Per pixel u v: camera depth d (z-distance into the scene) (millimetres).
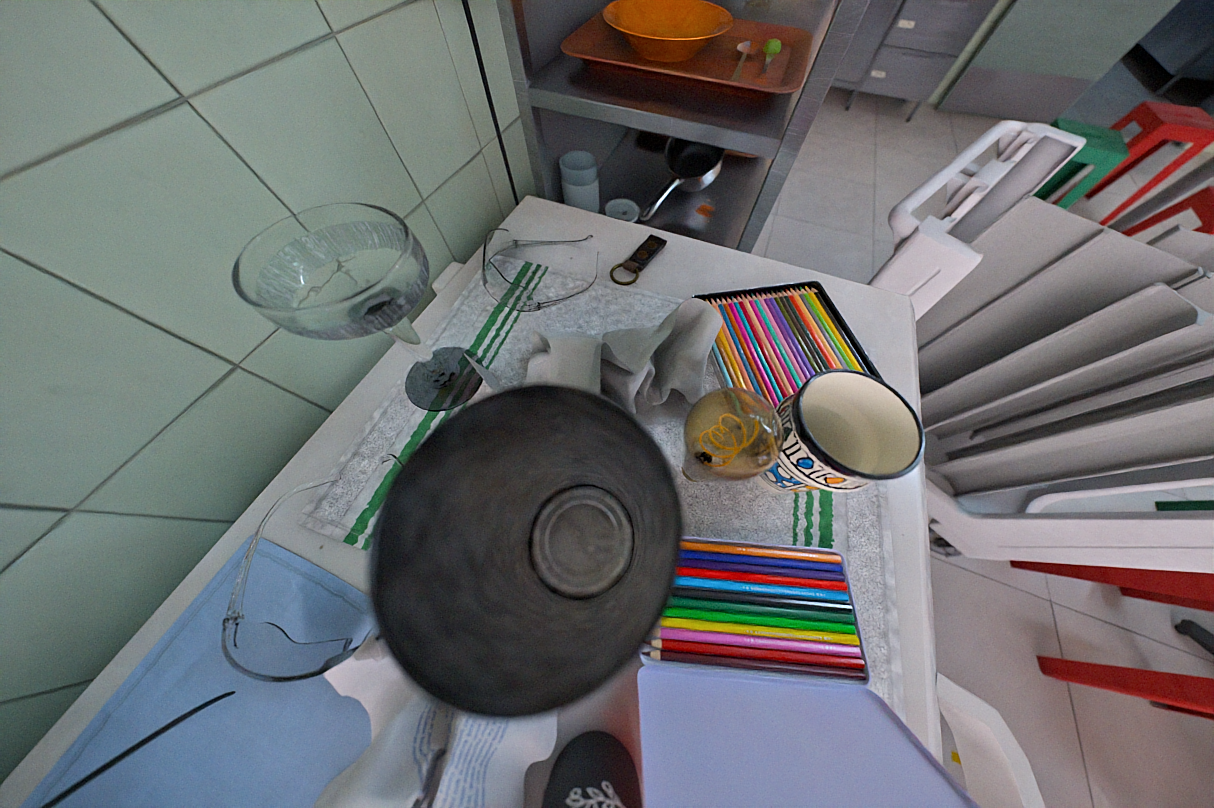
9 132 174
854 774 176
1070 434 646
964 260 550
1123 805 807
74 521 240
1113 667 810
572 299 407
